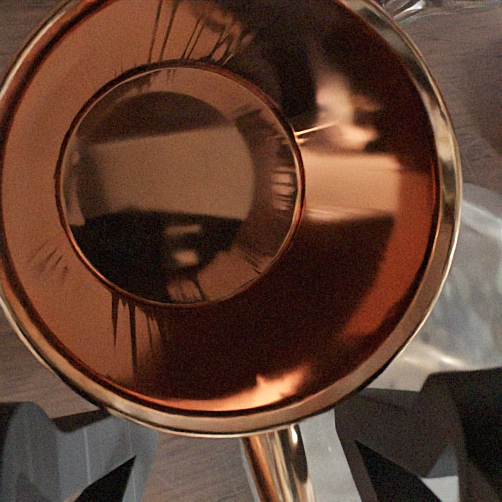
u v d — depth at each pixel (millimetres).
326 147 199
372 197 170
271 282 222
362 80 151
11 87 119
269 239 232
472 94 385
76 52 139
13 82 118
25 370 270
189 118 223
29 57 119
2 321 270
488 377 91
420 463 103
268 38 167
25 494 98
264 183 230
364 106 159
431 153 136
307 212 224
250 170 229
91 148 219
